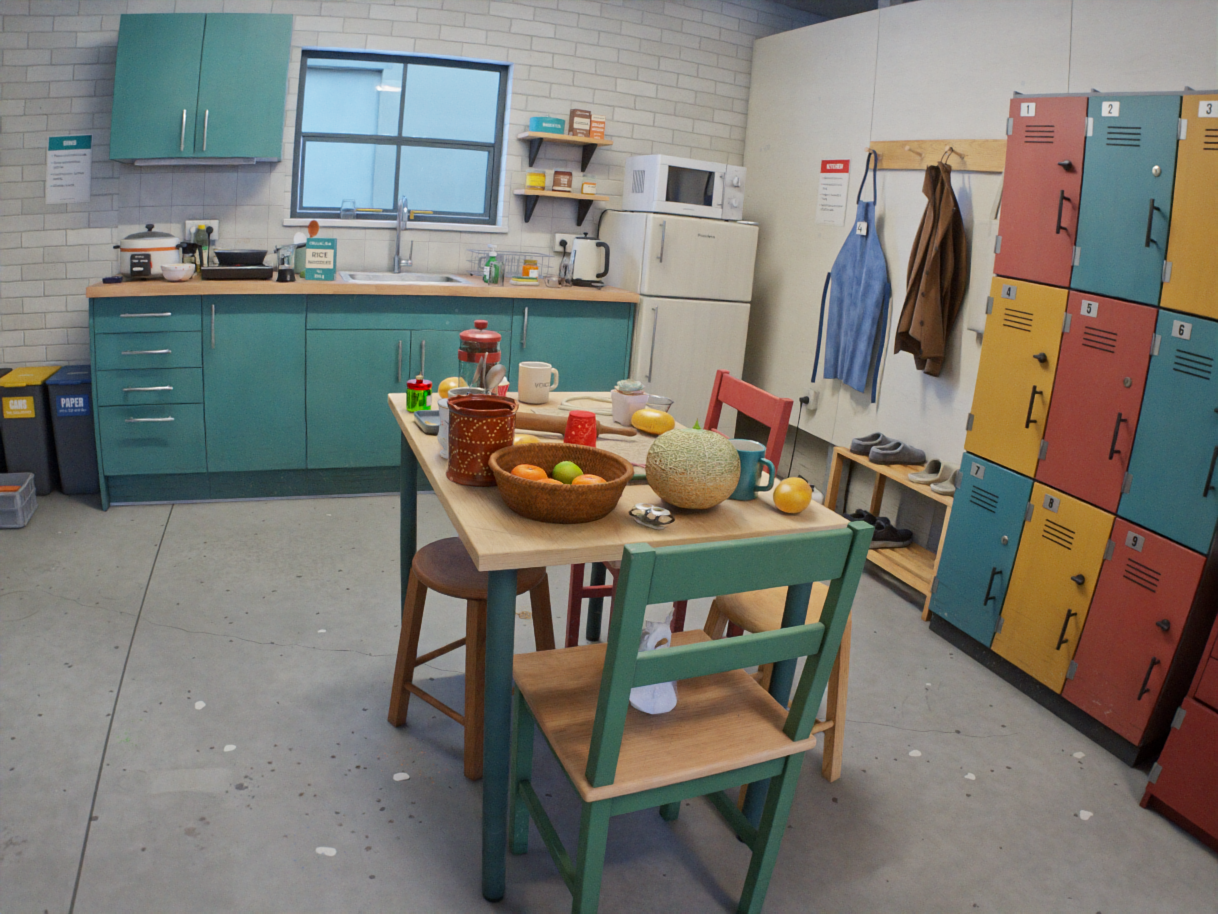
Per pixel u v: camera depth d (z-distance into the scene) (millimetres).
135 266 2773
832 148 3397
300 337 2995
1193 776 1461
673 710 1256
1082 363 1924
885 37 2985
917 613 2658
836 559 1062
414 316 3142
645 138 3866
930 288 2703
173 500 3034
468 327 3238
